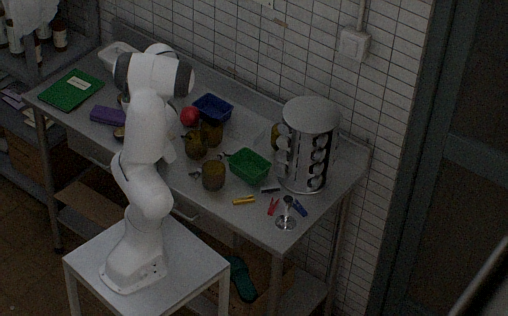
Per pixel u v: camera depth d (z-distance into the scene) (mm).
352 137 2948
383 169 2935
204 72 3204
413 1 2492
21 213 3890
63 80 3210
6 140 3861
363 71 2758
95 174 3561
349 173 2931
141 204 2355
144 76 2257
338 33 2739
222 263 2676
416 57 2594
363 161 2929
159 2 3203
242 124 3093
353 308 3454
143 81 2260
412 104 2713
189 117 3018
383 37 2634
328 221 3264
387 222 3088
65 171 3865
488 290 946
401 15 2546
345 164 2964
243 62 3091
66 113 3092
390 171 2919
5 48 3506
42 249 3739
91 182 3561
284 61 2959
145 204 2347
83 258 2662
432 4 2456
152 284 2600
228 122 3098
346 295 3437
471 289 898
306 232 2736
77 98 3135
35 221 3859
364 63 2738
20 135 3648
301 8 2781
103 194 3679
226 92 3187
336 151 2986
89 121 3066
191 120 3024
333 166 2953
